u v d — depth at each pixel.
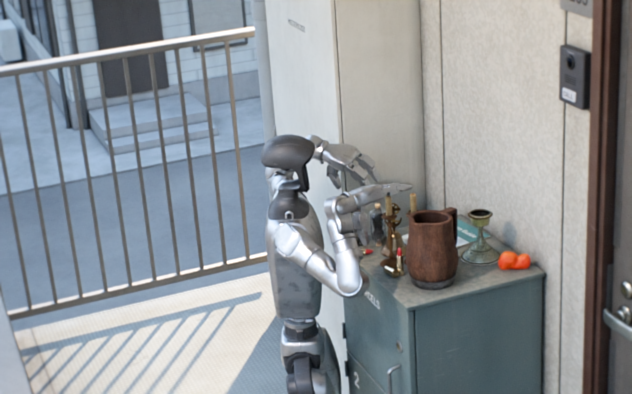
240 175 4.826
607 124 2.443
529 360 2.893
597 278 2.599
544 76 2.645
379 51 3.179
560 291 2.779
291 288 2.850
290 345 2.951
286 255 2.726
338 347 3.601
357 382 3.143
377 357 2.953
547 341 2.885
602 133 2.463
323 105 3.284
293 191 2.823
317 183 3.472
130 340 4.609
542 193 2.761
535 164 2.764
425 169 3.368
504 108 2.851
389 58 3.198
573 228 2.660
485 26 2.858
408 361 2.755
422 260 2.720
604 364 2.677
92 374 4.376
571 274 2.710
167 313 4.808
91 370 4.405
